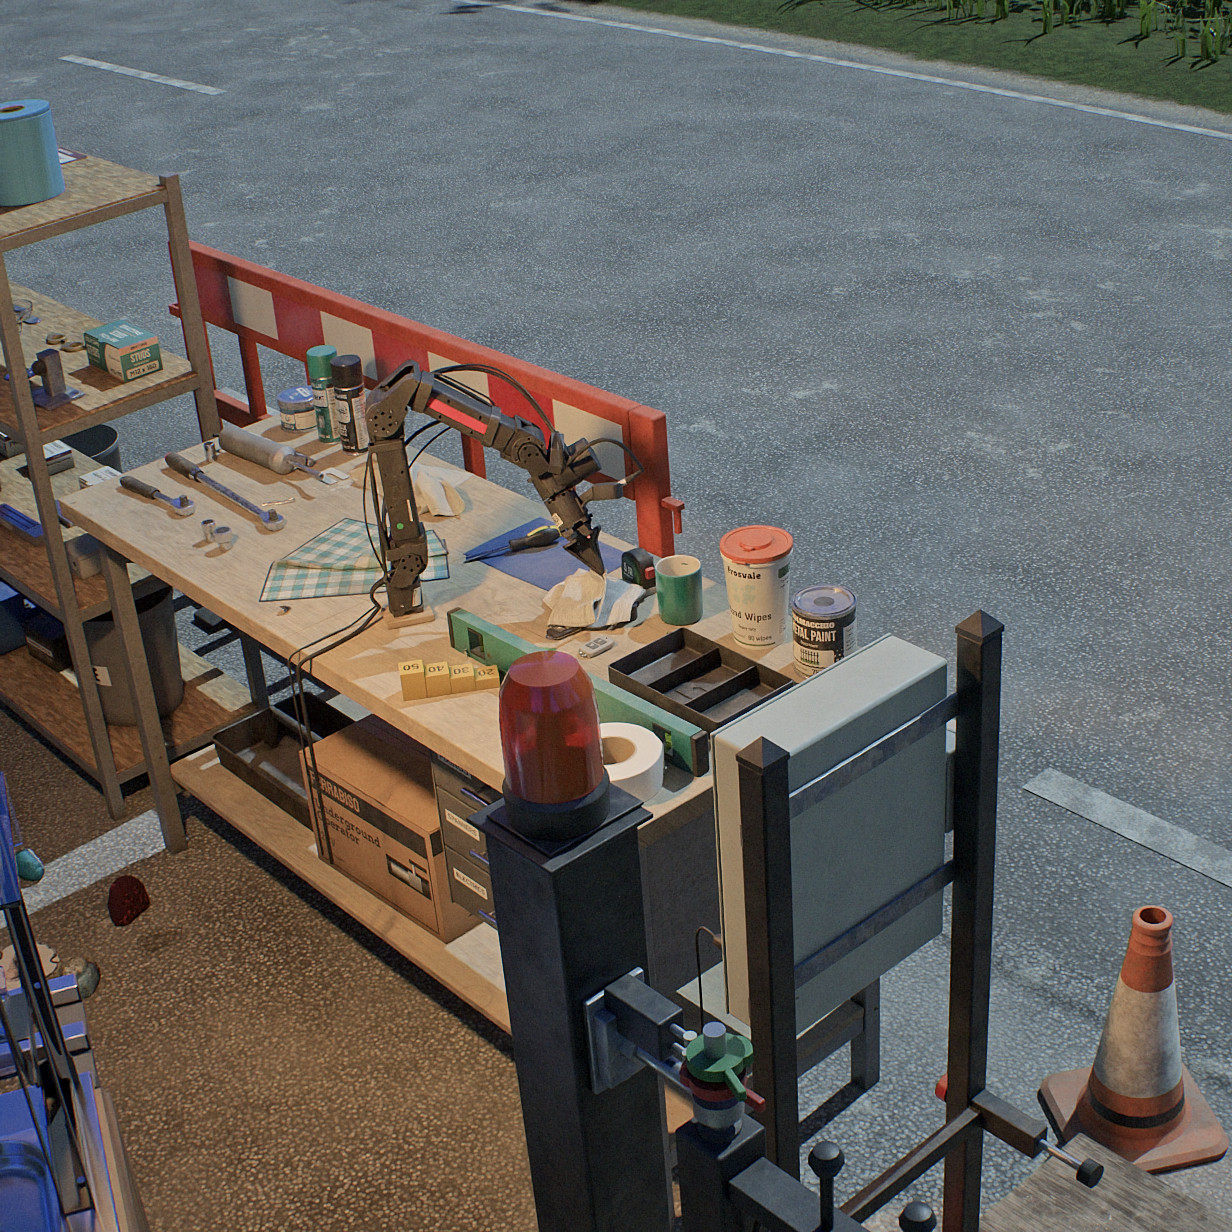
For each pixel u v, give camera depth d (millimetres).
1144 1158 3289
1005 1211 3016
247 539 3703
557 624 3295
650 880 2971
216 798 4164
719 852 2225
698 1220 1744
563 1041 1766
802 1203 1663
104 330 4305
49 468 4879
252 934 4063
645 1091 1854
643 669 3168
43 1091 2329
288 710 4375
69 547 4376
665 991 3088
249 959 3989
